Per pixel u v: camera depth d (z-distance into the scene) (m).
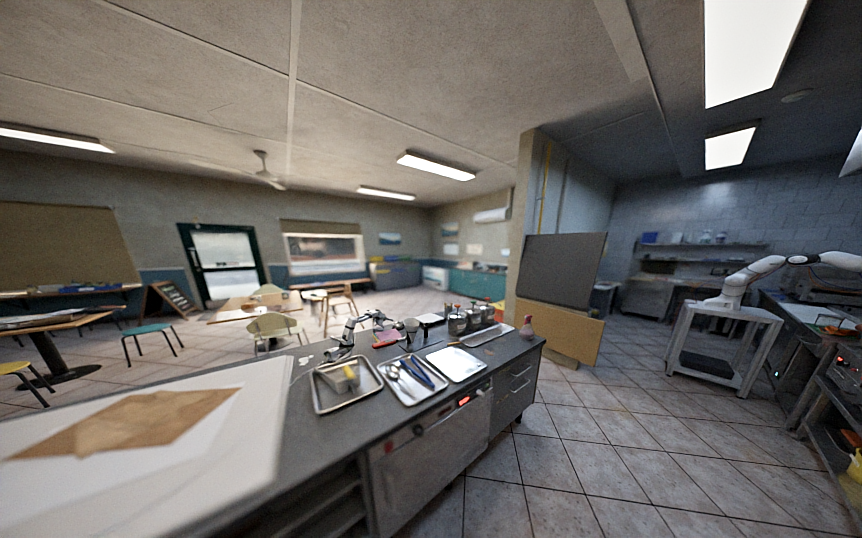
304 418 0.672
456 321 1.250
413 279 5.900
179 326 3.067
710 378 1.758
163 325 2.249
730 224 2.871
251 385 0.808
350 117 1.834
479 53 1.217
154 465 0.515
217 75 1.385
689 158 2.424
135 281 3.254
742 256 2.835
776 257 1.500
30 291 2.613
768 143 2.063
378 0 0.955
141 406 0.698
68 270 2.888
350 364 0.969
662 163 2.818
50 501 0.442
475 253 5.053
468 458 0.966
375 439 0.608
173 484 0.474
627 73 1.341
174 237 3.409
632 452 1.227
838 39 1.027
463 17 1.025
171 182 3.274
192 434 0.599
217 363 2.121
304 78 1.406
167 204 3.295
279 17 1.029
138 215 3.152
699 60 1.147
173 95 1.573
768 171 2.591
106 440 0.577
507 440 1.299
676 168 2.997
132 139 2.241
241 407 0.699
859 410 0.980
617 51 1.190
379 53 1.220
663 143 2.270
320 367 0.921
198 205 3.493
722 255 2.964
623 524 0.910
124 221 3.089
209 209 3.578
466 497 1.004
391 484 0.622
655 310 3.265
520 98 1.587
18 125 1.966
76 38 1.139
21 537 0.388
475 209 4.837
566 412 1.519
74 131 2.086
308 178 3.533
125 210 3.074
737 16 0.873
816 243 2.428
